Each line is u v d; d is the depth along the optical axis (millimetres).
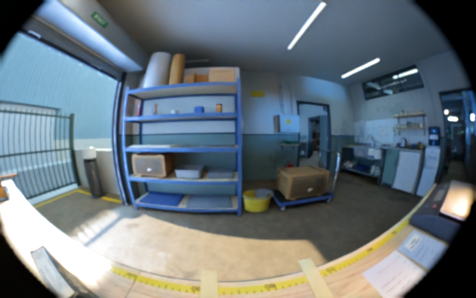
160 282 91
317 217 1256
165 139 1803
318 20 916
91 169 1483
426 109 766
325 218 1196
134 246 747
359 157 2810
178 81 1465
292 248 821
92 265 68
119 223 1036
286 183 1632
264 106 2877
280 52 1946
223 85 1463
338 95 2923
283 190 1705
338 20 778
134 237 876
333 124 2962
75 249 80
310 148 6157
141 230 1019
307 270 113
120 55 969
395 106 1555
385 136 1950
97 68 897
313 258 633
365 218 938
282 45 1713
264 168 2958
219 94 1778
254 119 2887
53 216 579
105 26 505
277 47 1794
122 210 1331
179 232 1102
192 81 1504
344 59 1697
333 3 507
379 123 2102
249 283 105
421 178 779
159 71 1400
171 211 1529
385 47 825
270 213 1511
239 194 1450
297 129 2807
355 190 1764
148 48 1620
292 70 2630
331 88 2905
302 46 1642
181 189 1852
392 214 757
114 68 1180
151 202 1468
